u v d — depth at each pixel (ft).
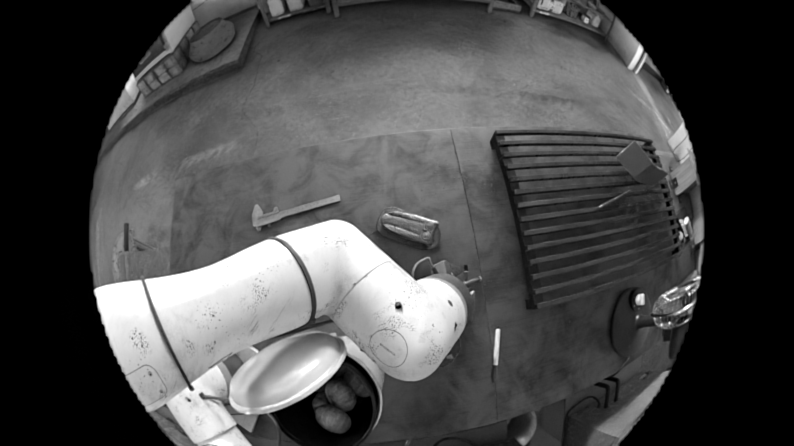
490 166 2.310
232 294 0.706
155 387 0.406
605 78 6.045
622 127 5.560
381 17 6.409
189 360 0.540
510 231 2.170
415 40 6.104
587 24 6.426
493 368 1.885
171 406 1.004
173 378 0.479
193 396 1.134
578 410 2.526
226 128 5.521
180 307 0.567
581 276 2.068
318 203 2.224
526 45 6.181
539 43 6.249
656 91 6.328
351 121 5.451
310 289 0.885
